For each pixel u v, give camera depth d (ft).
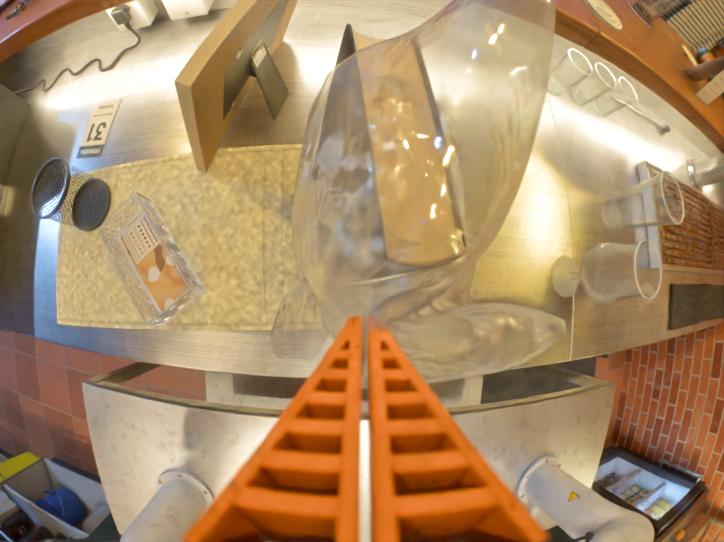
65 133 1.075
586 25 0.903
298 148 1.216
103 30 1.098
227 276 1.139
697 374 2.900
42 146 1.044
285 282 1.166
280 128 1.228
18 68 0.971
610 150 1.493
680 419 3.017
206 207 1.149
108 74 1.131
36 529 1.588
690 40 1.931
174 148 1.160
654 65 0.982
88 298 1.039
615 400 4.722
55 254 1.033
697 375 2.895
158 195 1.123
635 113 1.605
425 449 0.169
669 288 1.495
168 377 3.778
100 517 2.894
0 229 0.962
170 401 1.383
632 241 1.453
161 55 1.181
